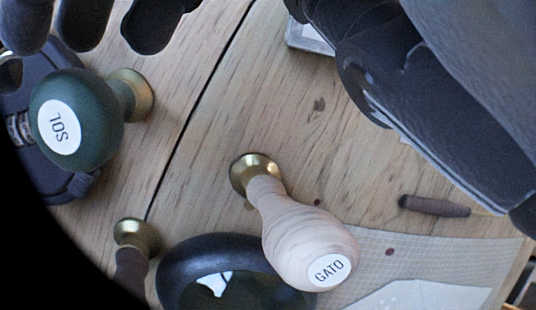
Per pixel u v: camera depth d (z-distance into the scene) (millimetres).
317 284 60
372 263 156
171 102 132
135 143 118
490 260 198
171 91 133
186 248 100
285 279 61
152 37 75
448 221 188
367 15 74
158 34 77
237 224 131
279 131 153
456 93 54
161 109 129
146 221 110
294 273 60
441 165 55
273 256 65
